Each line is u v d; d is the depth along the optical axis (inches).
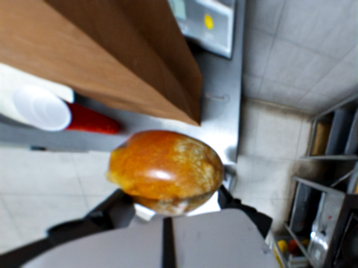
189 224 2.52
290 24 19.35
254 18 19.03
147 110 10.43
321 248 34.81
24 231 39.99
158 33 6.36
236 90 13.41
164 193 3.56
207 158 4.28
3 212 37.46
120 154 3.07
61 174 37.94
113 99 9.38
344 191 31.36
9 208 37.50
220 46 11.23
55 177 37.82
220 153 14.92
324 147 50.31
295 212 52.38
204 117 13.47
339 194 29.55
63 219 41.44
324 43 21.79
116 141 12.36
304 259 57.36
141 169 3.05
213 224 2.66
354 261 33.44
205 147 4.43
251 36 21.87
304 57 25.05
